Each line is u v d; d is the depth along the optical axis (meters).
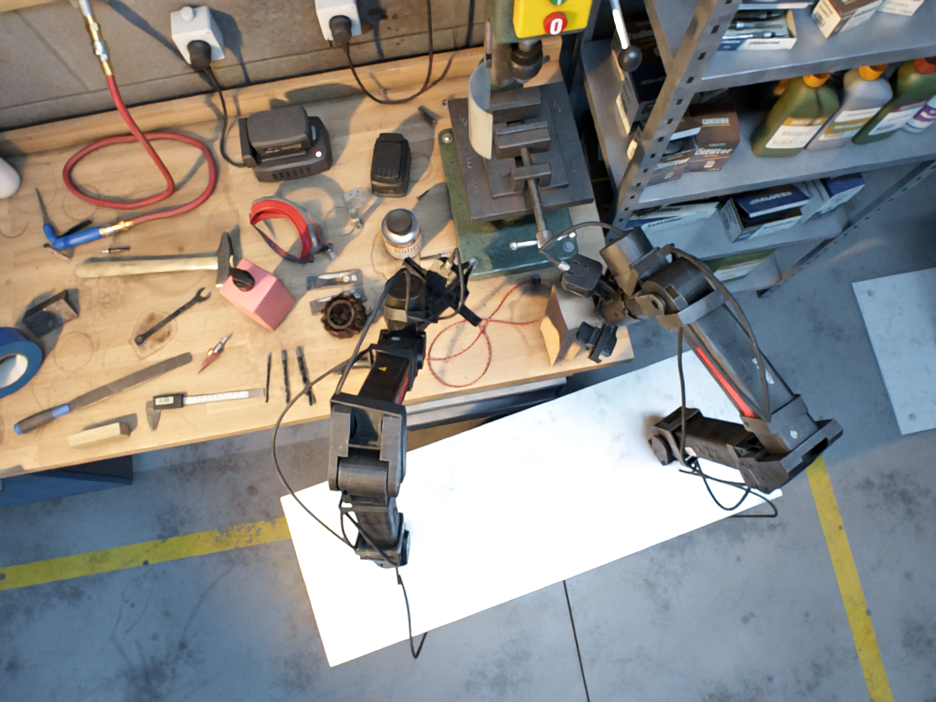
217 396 1.222
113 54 1.186
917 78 1.116
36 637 1.976
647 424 1.168
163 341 1.252
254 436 2.113
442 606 1.101
